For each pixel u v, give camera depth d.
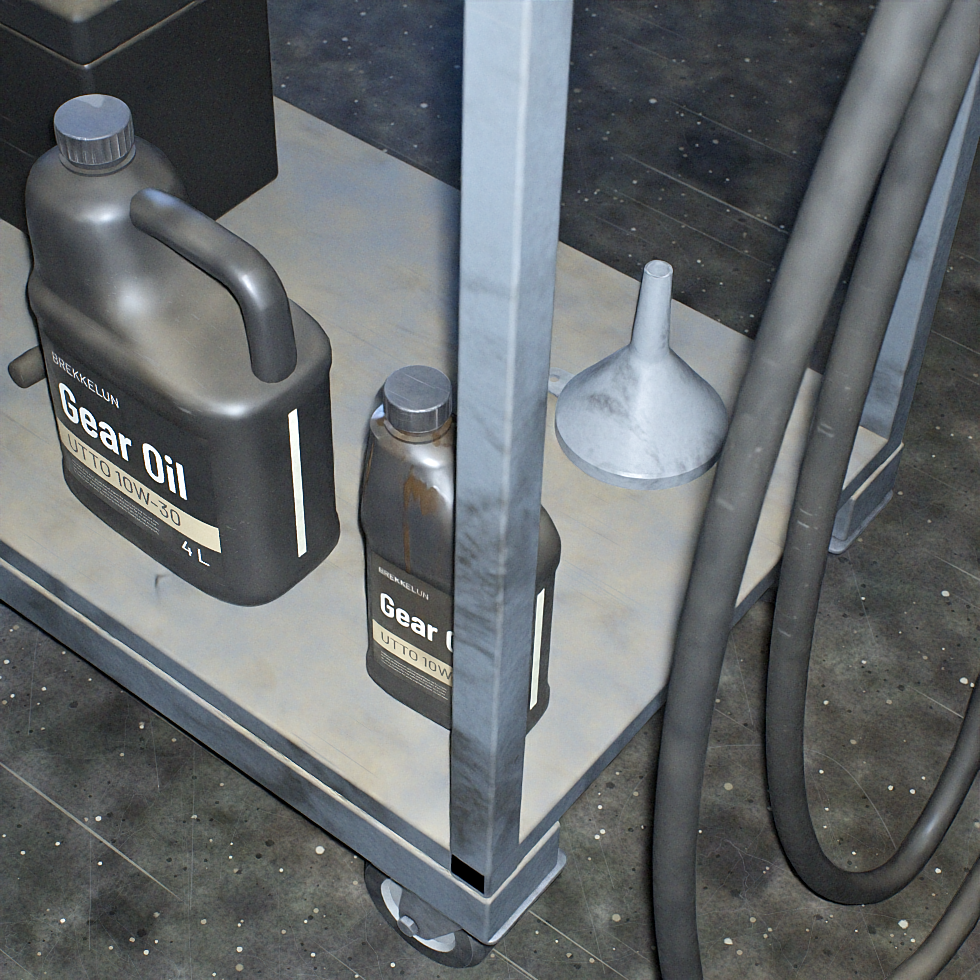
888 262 0.793
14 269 1.436
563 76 0.718
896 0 0.589
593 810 1.354
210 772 1.368
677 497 1.290
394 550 1.059
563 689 1.176
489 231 0.758
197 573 1.204
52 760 1.372
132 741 1.385
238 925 1.284
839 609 1.487
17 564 1.257
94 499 1.244
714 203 1.833
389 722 1.156
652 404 1.277
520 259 0.760
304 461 1.157
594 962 1.271
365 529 1.070
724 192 1.845
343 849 1.326
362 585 1.230
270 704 1.163
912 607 1.490
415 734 1.150
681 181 1.855
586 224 1.806
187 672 1.184
